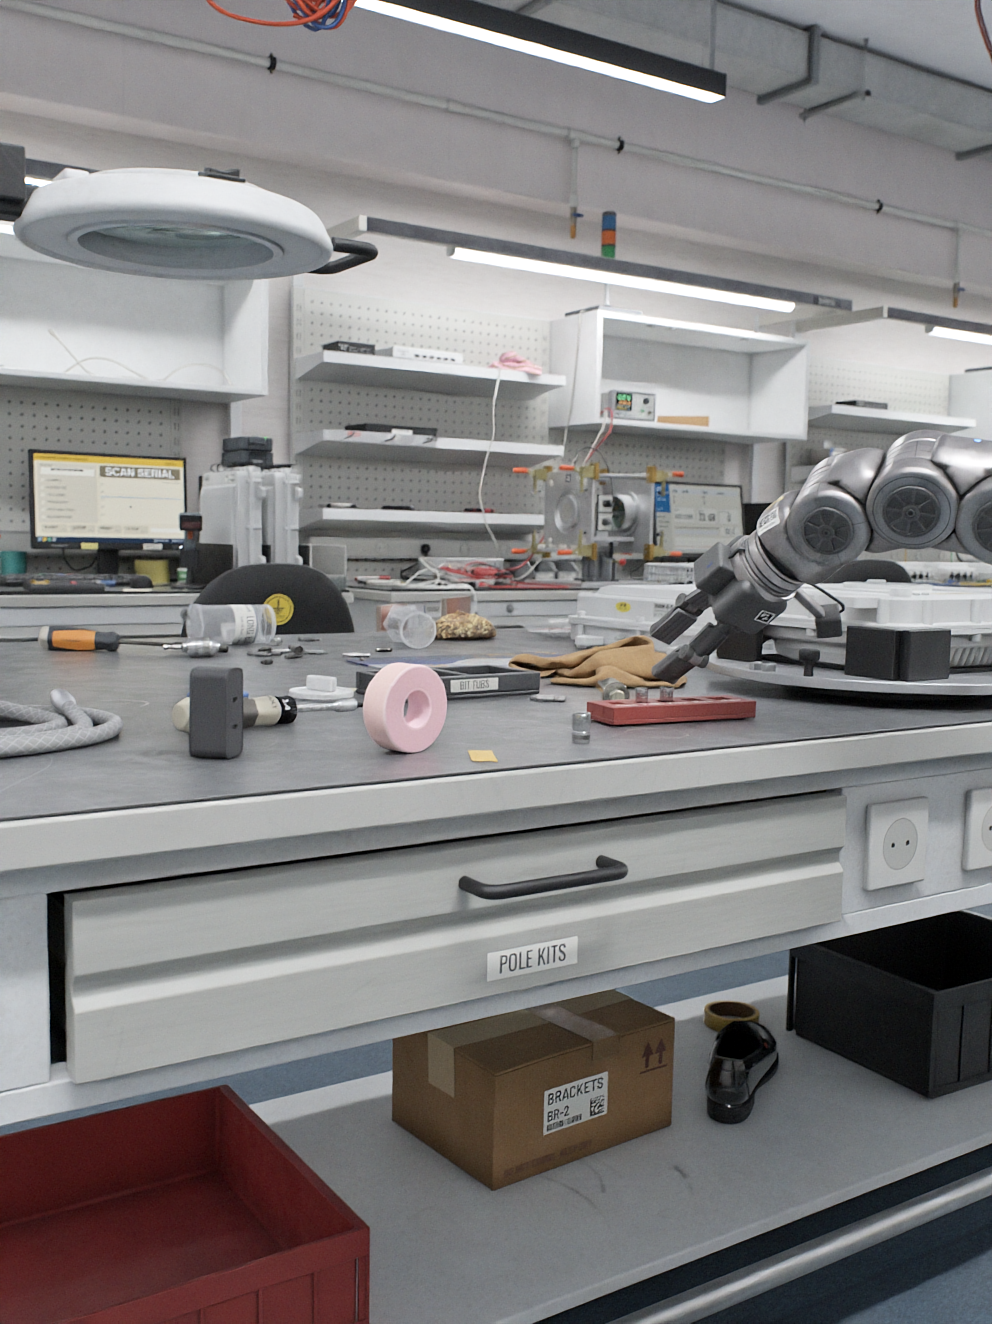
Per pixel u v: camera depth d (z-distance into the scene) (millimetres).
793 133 5653
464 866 938
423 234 4221
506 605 4190
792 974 2129
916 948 2287
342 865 883
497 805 926
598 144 5035
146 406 4283
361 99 4508
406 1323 1337
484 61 4765
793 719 1216
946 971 2325
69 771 884
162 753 963
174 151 4314
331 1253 1280
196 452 4454
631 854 1026
